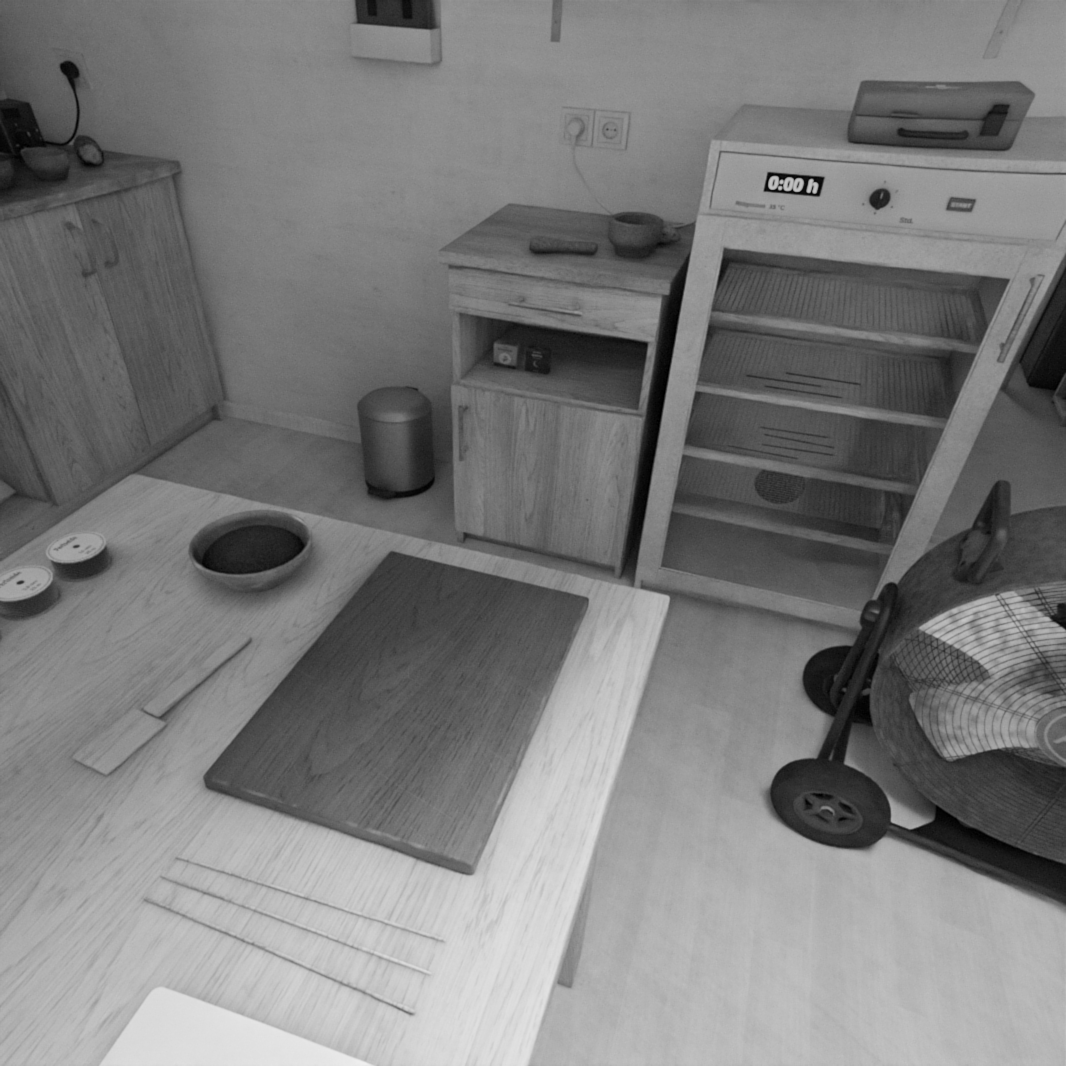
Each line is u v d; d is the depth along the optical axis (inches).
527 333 90.10
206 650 32.27
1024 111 55.49
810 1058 51.26
